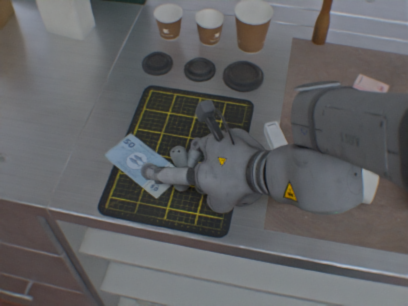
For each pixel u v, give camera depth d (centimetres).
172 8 99.1
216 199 61.6
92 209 75.4
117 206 75.4
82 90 91.5
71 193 77.2
